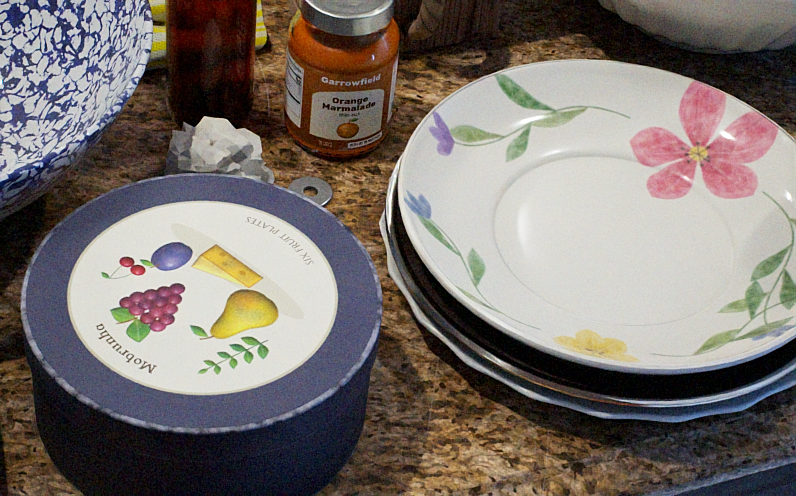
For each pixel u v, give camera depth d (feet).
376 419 3.269
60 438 3.029
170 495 2.975
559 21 4.248
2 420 3.184
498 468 3.210
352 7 3.577
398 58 4.081
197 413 2.869
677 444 3.316
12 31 3.757
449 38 4.121
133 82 3.301
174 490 2.964
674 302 3.460
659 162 3.754
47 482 3.091
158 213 3.208
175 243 3.155
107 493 3.025
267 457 2.947
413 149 3.570
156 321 3.010
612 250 3.554
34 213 3.587
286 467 2.996
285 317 3.046
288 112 3.780
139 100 3.882
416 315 3.363
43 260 3.092
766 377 3.269
